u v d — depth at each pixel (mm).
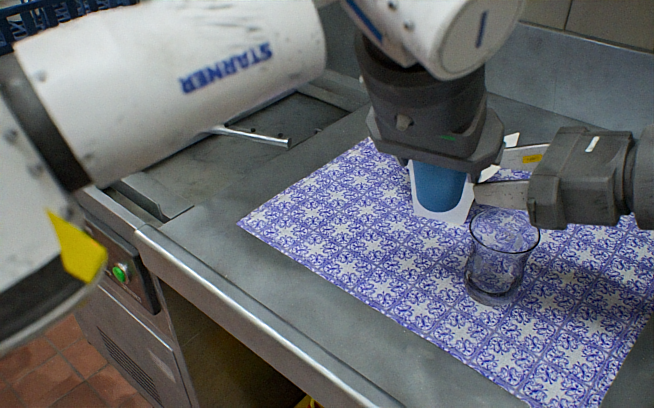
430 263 717
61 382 1599
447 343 616
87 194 853
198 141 1165
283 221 790
